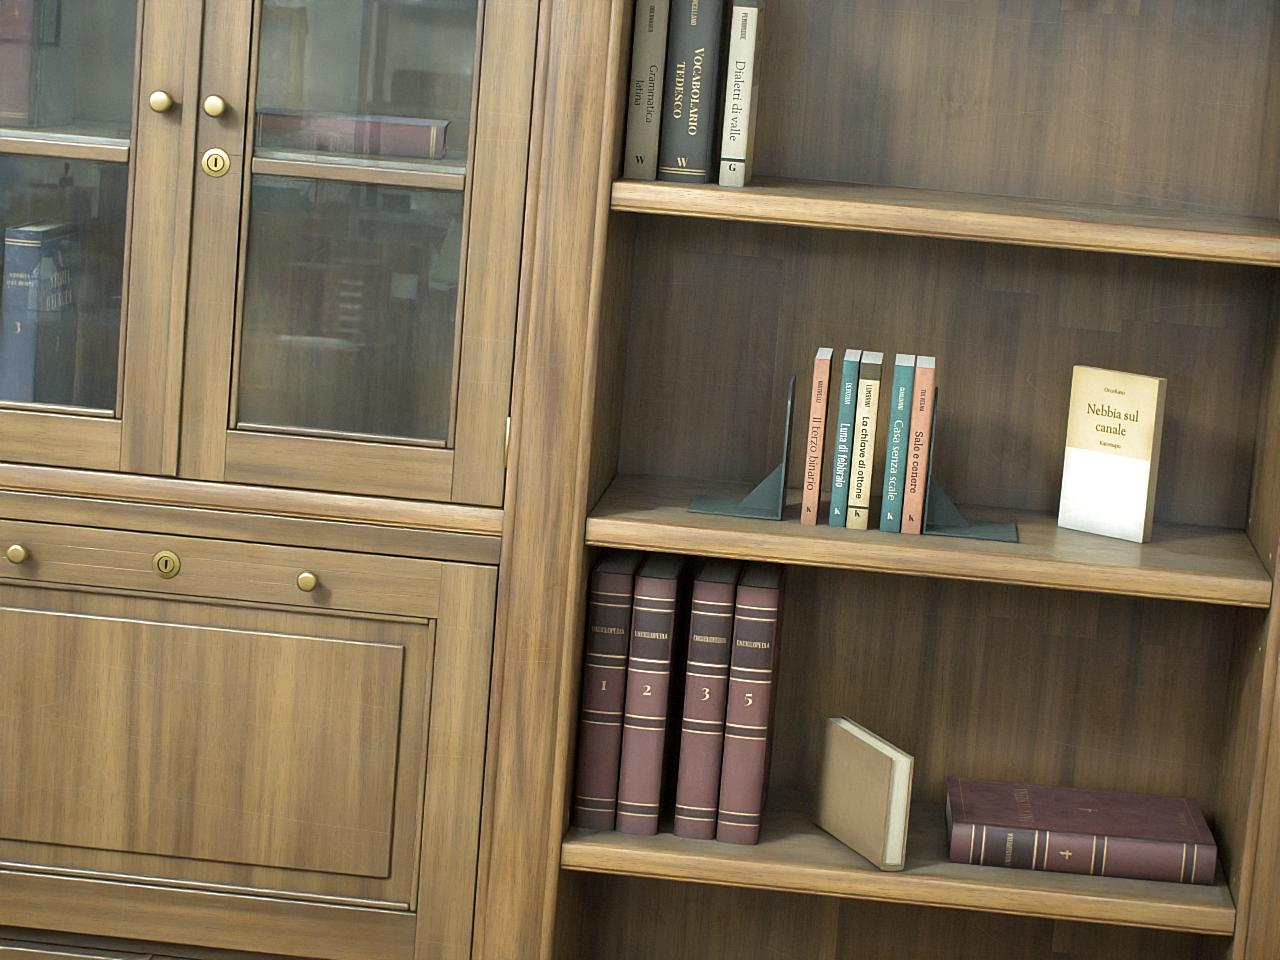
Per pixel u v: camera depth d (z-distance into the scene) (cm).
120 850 353.0
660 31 341.7
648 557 361.8
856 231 367.8
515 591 342.6
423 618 345.7
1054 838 350.0
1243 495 368.0
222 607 348.3
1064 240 332.8
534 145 335.6
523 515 341.3
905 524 347.5
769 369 371.1
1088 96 363.0
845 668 375.4
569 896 362.8
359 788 349.3
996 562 338.4
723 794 351.9
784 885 345.7
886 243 367.7
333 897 351.4
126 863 353.7
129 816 352.2
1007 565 338.3
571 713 345.6
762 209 335.3
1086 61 362.5
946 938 379.0
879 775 346.2
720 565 360.9
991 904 343.9
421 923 350.3
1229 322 365.3
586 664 351.6
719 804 352.5
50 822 353.2
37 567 348.6
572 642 343.1
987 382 368.9
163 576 347.2
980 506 370.0
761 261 369.3
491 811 346.6
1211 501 368.5
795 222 335.3
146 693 350.0
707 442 373.0
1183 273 365.0
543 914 347.9
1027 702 373.9
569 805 352.9
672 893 381.4
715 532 340.8
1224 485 368.0
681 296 370.8
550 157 335.3
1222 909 341.8
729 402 372.1
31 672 350.9
